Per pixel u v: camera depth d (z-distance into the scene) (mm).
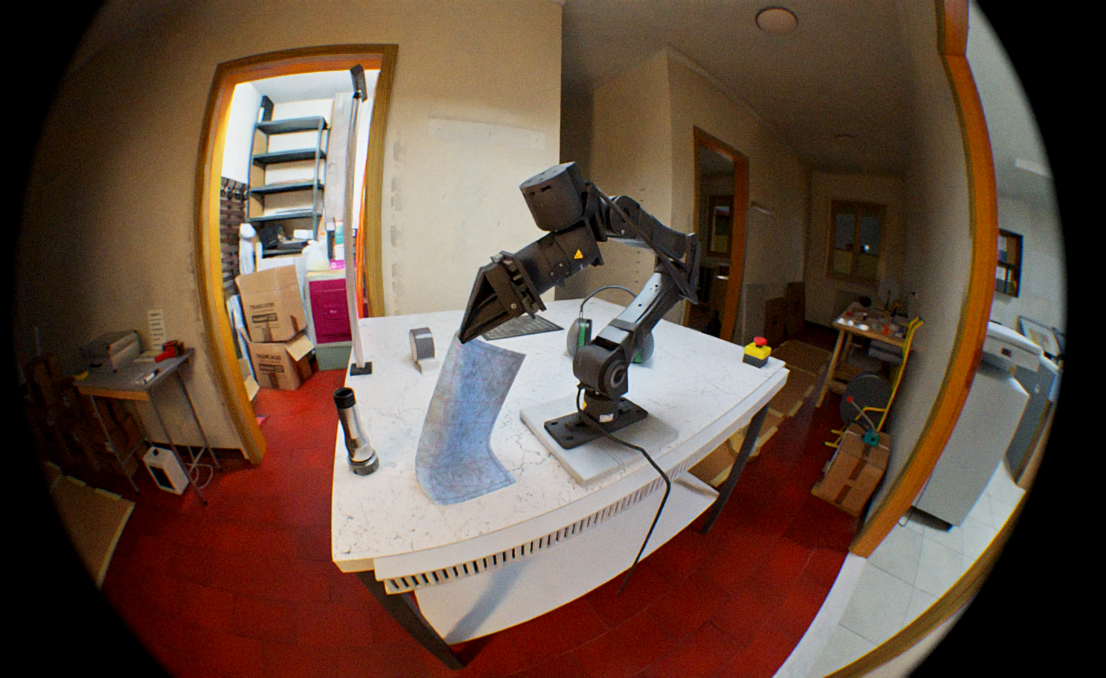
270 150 2200
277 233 2223
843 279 3364
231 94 755
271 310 1719
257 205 2155
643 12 1338
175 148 594
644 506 935
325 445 1377
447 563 242
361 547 233
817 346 3042
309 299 2107
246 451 1002
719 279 3361
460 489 357
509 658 471
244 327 1726
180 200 690
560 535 313
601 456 419
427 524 292
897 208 2246
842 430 1352
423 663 401
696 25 1334
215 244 898
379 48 970
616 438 445
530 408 553
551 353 870
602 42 1797
